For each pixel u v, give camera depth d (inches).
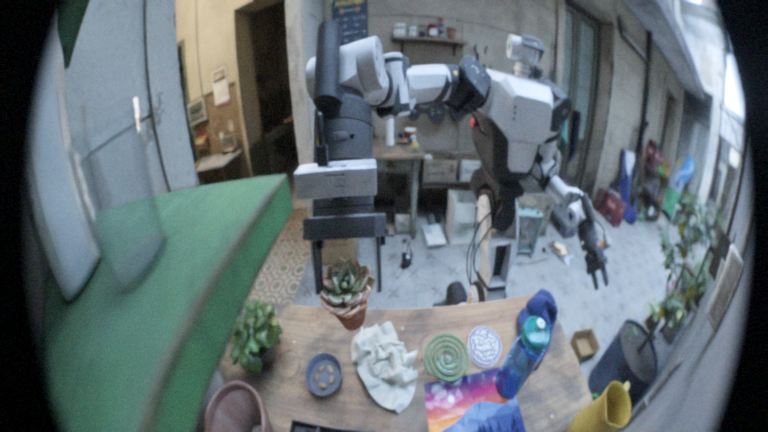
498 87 22.34
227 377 17.19
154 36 10.81
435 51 84.41
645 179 89.90
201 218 3.60
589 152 108.63
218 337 2.36
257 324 17.09
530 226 79.12
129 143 10.75
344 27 80.13
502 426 14.25
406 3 75.80
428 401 17.19
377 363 19.37
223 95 87.90
